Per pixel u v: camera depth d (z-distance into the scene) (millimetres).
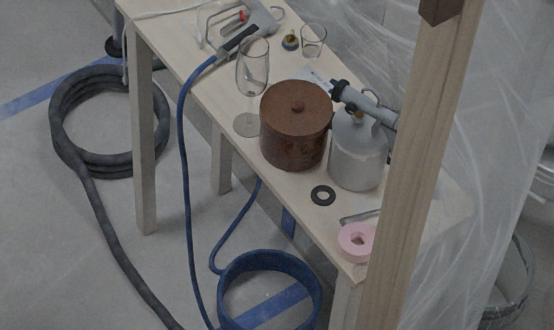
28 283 2990
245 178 3213
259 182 3192
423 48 1621
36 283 2991
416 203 1831
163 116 3214
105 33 3480
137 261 3045
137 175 2913
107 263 3037
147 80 2647
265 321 2966
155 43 2426
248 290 3014
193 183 3193
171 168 3217
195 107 3342
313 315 2877
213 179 3149
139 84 2640
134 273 2993
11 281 2990
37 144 3238
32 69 3388
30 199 3135
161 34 2441
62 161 3210
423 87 1664
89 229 3092
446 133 1725
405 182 1822
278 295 3010
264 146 2246
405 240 1906
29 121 3281
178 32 2447
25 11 3513
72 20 3502
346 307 2237
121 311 2960
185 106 3342
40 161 3206
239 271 3009
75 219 3107
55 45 3444
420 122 1711
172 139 3273
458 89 1652
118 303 2972
